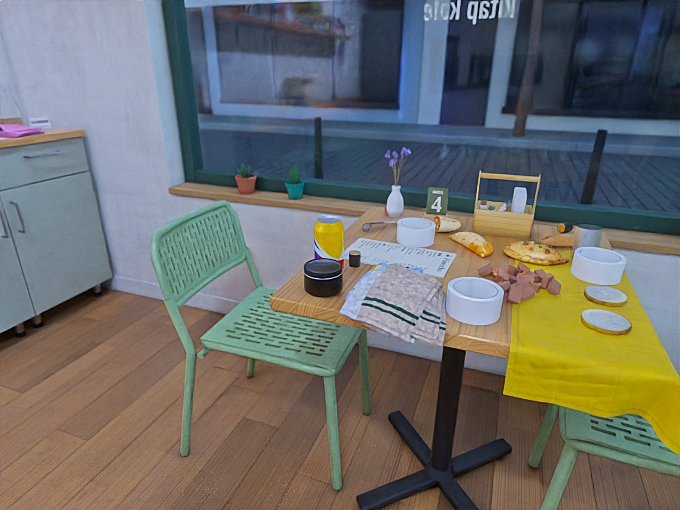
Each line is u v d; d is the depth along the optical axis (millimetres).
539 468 1406
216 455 1446
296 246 1984
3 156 1832
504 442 1446
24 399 1685
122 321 2211
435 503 1290
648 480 1368
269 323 1366
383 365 1894
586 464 1422
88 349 1988
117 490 1323
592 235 1017
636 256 1499
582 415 1005
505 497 1310
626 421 991
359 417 1608
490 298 782
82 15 1950
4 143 1812
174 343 2036
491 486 1344
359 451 1465
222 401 1682
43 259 2058
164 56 1969
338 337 1294
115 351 1975
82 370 1849
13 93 2239
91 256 2300
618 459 916
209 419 1594
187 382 1299
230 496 1307
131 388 1747
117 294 2476
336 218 960
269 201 1926
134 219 2287
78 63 2054
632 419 997
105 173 2244
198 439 1508
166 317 2249
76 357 1932
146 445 1482
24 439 1503
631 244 1473
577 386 710
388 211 1368
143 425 1565
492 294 832
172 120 2072
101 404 1662
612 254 982
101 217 2370
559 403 734
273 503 1287
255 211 1996
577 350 719
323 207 1841
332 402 1213
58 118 2223
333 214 1858
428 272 991
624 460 910
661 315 1538
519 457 1446
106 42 1956
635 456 906
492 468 1405
